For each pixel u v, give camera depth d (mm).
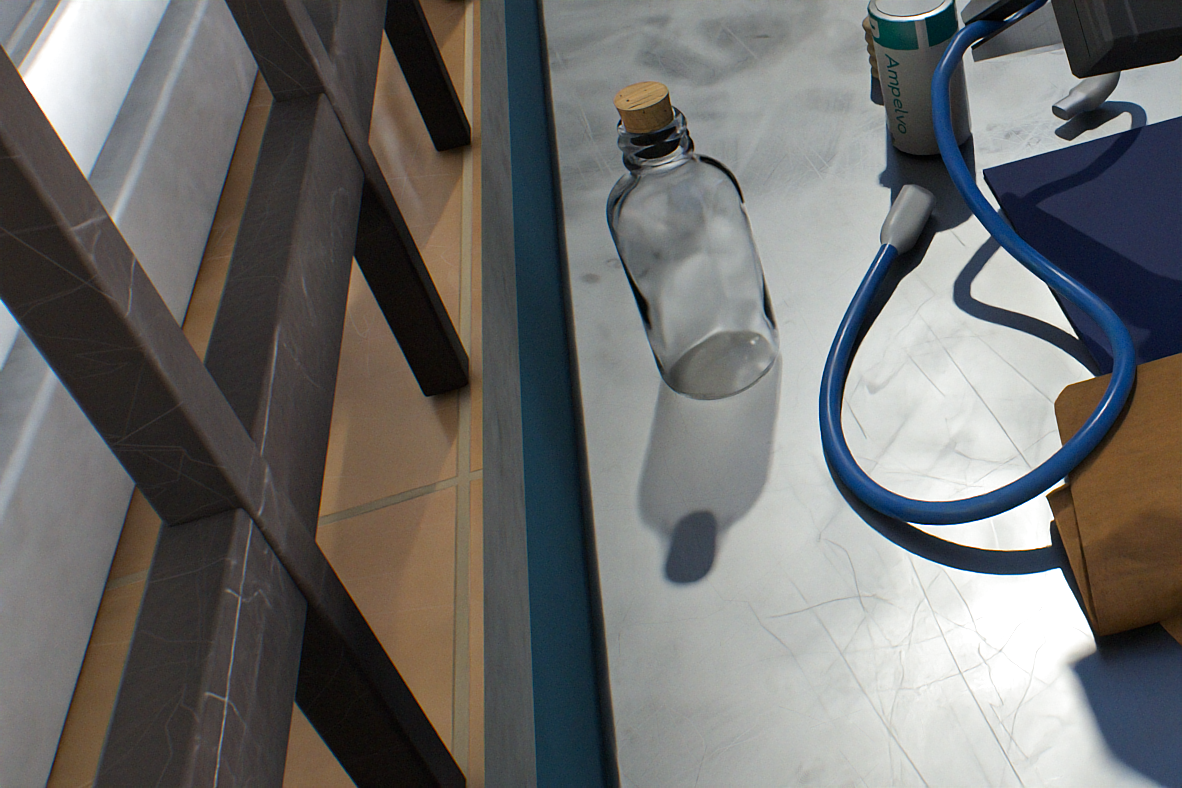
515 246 392
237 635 148
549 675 282
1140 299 422
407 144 386
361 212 261
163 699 137
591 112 555
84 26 326
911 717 308
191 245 339
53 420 252
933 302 433
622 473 380
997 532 352
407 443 282
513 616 265
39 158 132
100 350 142
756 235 472
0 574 222
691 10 628
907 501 351
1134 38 293
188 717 135
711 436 390
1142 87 536
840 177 499
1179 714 303
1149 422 353
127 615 249
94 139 315
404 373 301
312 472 185
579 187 507
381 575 252
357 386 298
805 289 444
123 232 303
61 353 141
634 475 379
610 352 425
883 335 422
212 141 373
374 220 263
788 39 595
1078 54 307
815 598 339
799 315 433
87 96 317
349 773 190
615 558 355
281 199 216
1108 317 390
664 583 346
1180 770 292
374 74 288
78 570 246
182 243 333
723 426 393
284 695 156
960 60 492
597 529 364
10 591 224
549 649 288
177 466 153
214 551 154
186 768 130
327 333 208
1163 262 437
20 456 239
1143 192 470
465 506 265
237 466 158
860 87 554
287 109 241
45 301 137
